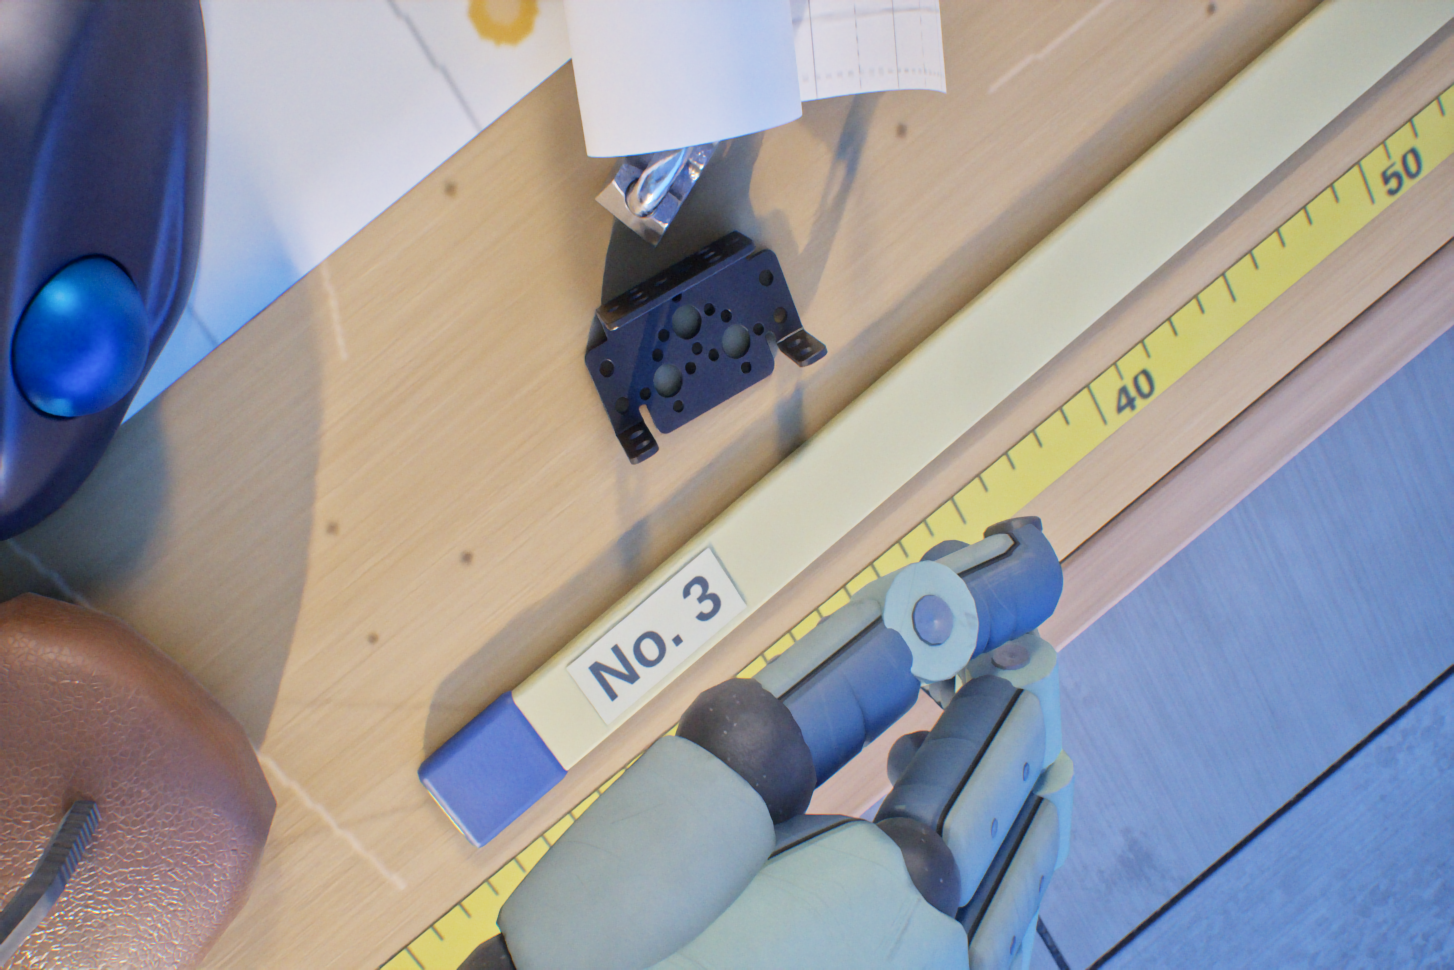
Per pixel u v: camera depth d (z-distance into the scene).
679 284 0.332
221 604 0.352
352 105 0.328
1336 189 0.394
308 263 0.335
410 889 0.385
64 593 0.342
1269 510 1.370
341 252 0.336
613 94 0.297
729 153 0.352
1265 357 0.404
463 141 0.336
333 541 0.354
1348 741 1.469
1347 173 0.394
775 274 0.361
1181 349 0.396
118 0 0.289
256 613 0.355
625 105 0.296
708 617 0.377
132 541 0.343
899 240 0.368
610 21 0.292
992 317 0.374
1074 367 0.390
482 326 0.349
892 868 0.157
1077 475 0.399
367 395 0.347
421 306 0.344
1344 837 1.502
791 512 0.375
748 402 0.371
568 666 0.371
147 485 0.340
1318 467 1.370
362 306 0.341
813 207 0.361
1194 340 0.396
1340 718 1.459
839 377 0.375
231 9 0.317
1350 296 0.405
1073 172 0.375
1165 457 0.405
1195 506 0.412
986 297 0.372
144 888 0.327
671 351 0.359
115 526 0.341
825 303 0.368
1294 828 1.483
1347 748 1.471
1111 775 1.409
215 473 0.343
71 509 0.338
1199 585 1.374
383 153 0.332
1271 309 0.400
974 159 0.367
